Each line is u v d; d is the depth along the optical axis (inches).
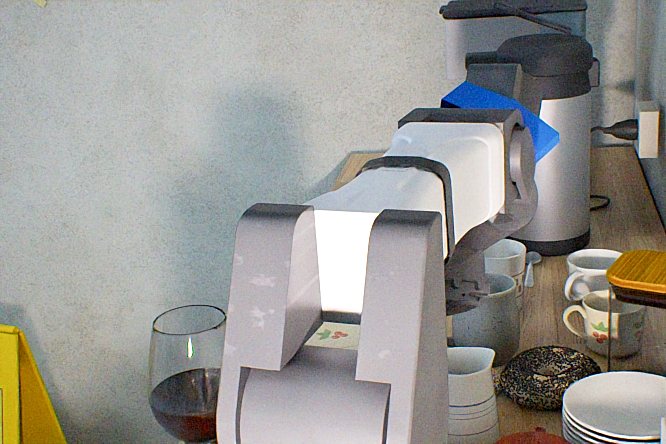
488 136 23.46
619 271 45.56
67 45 96.24
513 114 25.04
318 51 91.96
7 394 92.94
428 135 23.43
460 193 22.14
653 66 74.02
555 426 45.43
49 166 100.83
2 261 105.48
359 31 90.67
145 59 95.27
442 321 18.09
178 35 93.90
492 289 52.52
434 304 17.54
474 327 50.26
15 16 96.23
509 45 62.29
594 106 89.05
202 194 98.78
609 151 86.67
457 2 77.23
